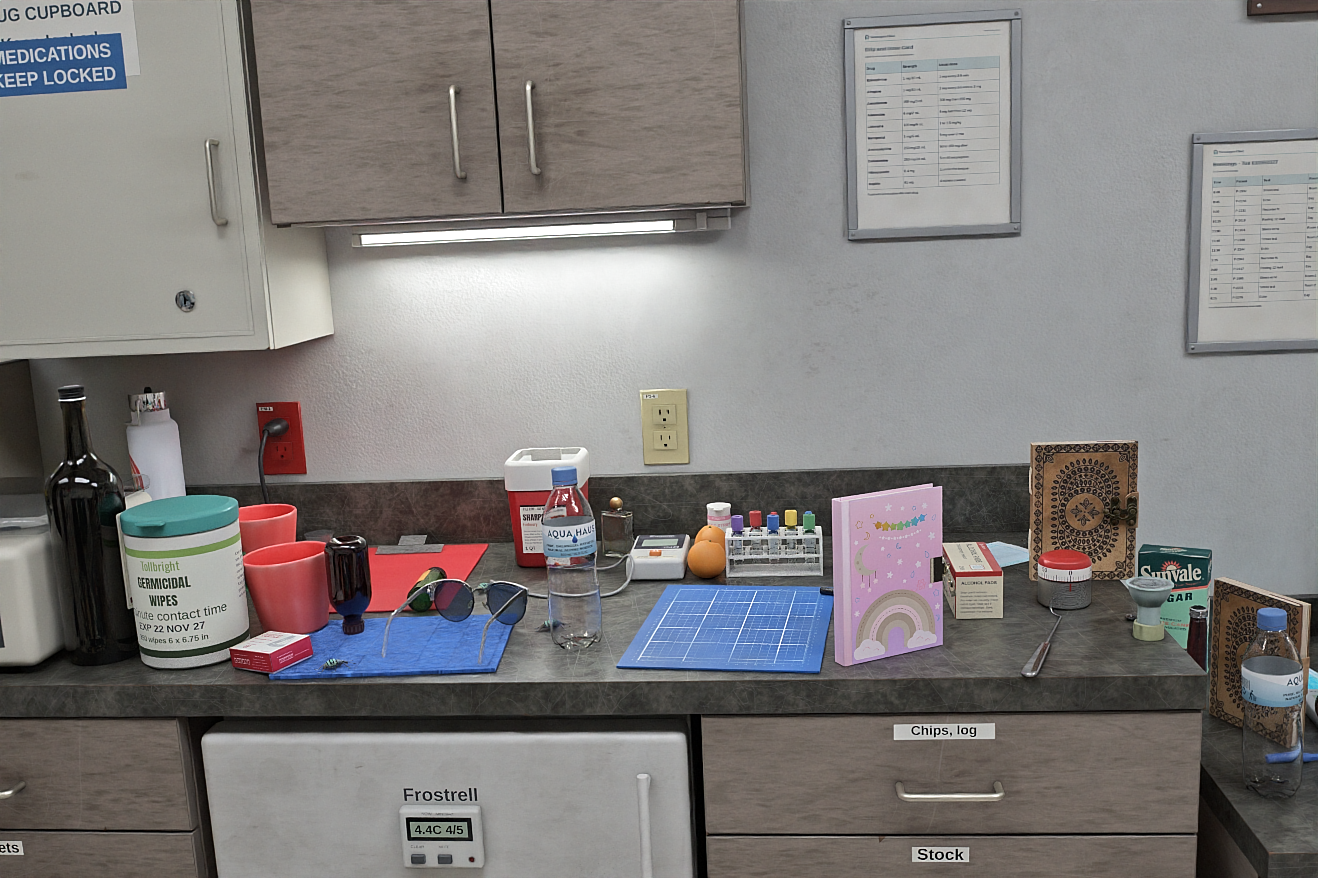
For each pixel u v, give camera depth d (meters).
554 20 1.482
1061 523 1.569
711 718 1.313
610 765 1.339
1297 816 1.296
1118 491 1.554
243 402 1.921
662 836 1.349
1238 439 1.794
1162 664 1.283
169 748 1.378
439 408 1.894
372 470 1.922
